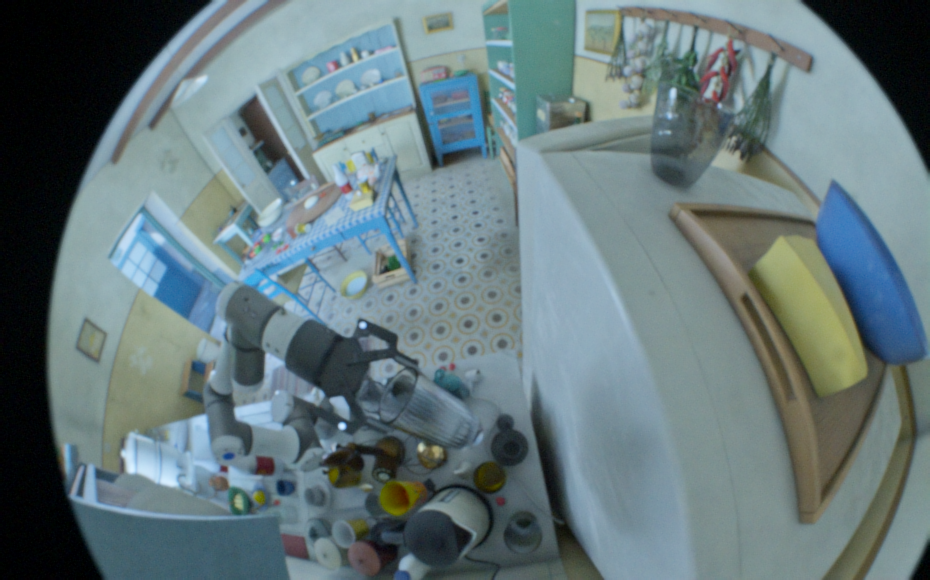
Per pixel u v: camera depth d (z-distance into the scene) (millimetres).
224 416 286
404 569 402
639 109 694
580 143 258
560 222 222
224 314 195
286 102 1269
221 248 1930
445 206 2318
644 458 149
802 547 71
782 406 110
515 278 1902
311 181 1561
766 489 98
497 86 1673
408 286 1952
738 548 88
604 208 187
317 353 247
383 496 515
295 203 1426
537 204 284
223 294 190
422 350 1732
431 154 2748
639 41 386
